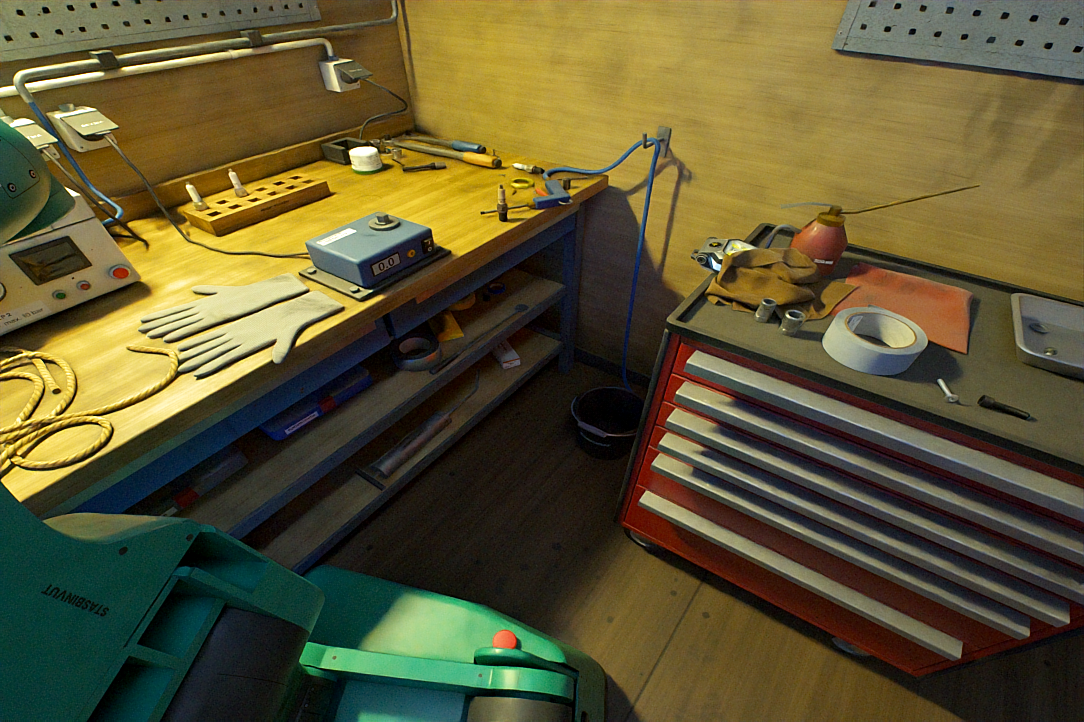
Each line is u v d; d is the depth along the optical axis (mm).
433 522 1427
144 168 1087
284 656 445
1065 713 1068
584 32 1144
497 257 1172
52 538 288
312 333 789
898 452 662
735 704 1089
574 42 1171
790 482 819
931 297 784
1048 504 555
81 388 689
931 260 1069
